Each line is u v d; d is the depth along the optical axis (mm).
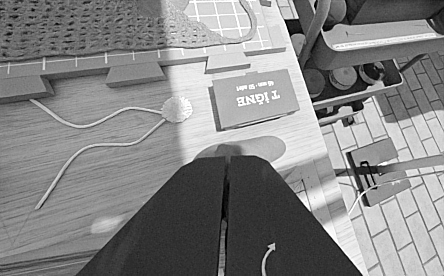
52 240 197
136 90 262
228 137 274
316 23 337
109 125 241
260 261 57
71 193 212
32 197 203
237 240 61
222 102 267
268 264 56
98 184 220
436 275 1024
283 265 57
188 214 65
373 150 1122
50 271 120
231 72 307
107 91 253
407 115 1325
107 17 266
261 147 162
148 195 229
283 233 65
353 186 1062
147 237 57
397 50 446
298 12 439
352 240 274
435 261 1047
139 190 228
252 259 57
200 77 291
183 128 262
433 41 468
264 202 74
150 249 55
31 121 222
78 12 257
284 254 59
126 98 256
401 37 512
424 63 1548
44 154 216
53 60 236
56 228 200
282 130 299
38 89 223
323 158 302
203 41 297
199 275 51
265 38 329
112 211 216
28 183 205
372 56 431
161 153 246
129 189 226
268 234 64
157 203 67
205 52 292
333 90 736
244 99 276
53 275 120
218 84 273
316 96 688
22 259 122
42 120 225
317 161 298
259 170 89
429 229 1097
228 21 320
